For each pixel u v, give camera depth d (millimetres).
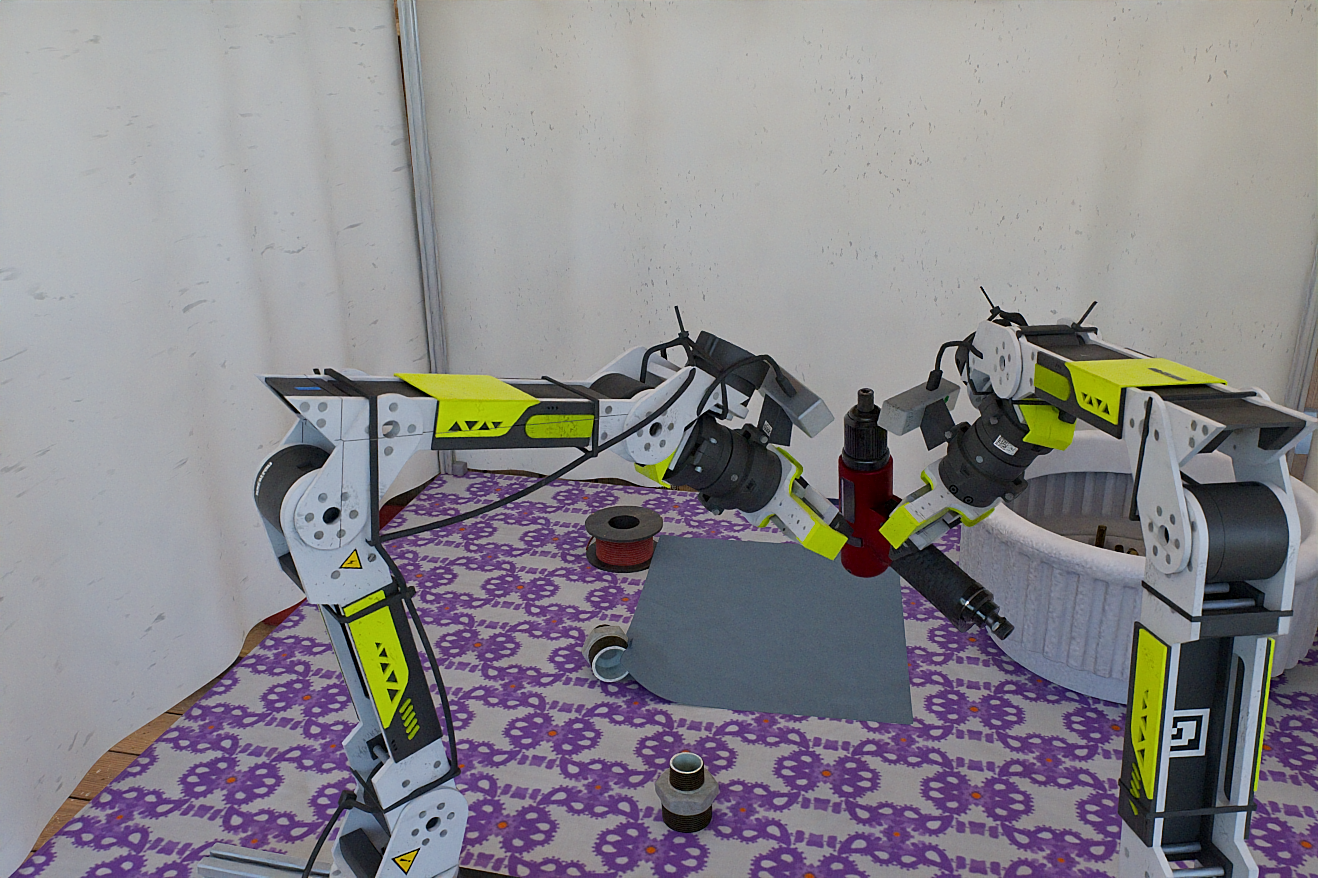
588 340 1706
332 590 703
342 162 1499
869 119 1501
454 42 1587
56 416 1044
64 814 2172
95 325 1064
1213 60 1371
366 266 1588
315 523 677
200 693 2543
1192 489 633
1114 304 1518
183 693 1242
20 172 973
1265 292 1460
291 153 1354
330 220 1457
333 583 702
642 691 1247
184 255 1197
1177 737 700
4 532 994
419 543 1591
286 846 1026
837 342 1624
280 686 1264
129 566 1146
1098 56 1401
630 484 2660
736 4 1491
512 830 1042
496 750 1152
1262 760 1125
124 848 1027
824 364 1638
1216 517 618
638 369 878
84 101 1027
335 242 1486
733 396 857
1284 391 1490
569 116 1585
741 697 1233
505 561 1538
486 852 1016
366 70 1523
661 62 1528
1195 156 1412
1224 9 1349
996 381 872
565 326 1703
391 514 2599
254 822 1056
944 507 933
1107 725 1181
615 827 1044
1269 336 1475
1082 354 795
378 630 726
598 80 1562
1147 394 653
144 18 1107
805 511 881
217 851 979
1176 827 717
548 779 1109
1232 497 626
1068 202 1473
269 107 1311
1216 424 596
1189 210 1436
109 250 1071
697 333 1678
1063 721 1188
